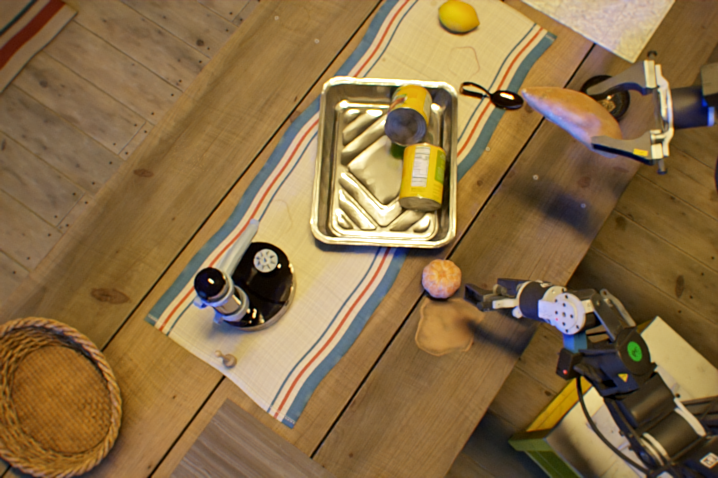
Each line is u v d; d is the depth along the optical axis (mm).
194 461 1216
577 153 1377
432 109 1400
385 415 1239
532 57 1434
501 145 1382
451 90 1352
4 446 1151
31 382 1249
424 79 1421
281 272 1261
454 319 1285
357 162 1368
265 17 1462
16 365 1256
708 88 909
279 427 1233
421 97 1314
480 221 1338
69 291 1301
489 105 1404
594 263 2098
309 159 1373
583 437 1505
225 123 1395
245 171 1377
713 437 964
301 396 1246
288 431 1231
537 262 1316
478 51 1439
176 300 1295
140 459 1218
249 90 1416
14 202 2152
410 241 1269
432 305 1293
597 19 1456
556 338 2036
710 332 2041
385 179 1358
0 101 2248
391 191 1352
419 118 1274
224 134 1389
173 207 1347
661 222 2133
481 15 1462
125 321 1292
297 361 1264
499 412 1978
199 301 1147
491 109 1402
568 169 1368
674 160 2190
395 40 1446
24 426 1229
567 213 1343
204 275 1013
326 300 1295
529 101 997
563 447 1499
